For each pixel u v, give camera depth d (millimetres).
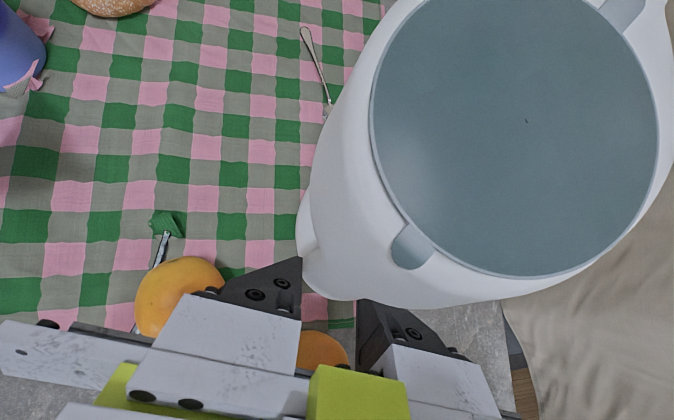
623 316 214
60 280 229
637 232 222
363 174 84
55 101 252
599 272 238
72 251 235
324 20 347
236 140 288
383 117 81
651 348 202
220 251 263
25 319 217
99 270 235
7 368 82
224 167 280
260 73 311
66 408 62
